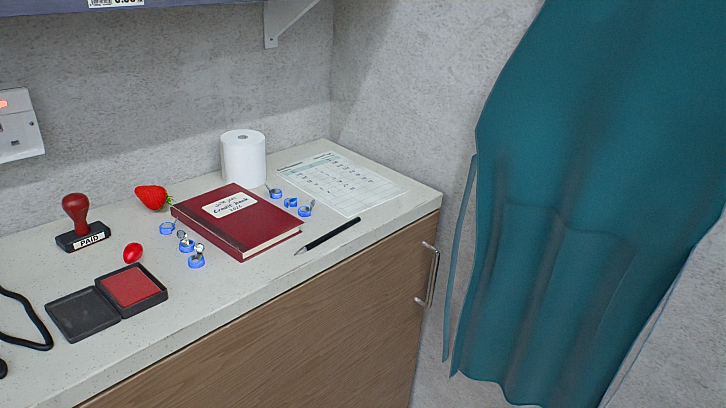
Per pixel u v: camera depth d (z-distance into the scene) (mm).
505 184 785
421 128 911
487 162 802
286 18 830
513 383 905
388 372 1020
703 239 651
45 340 535
